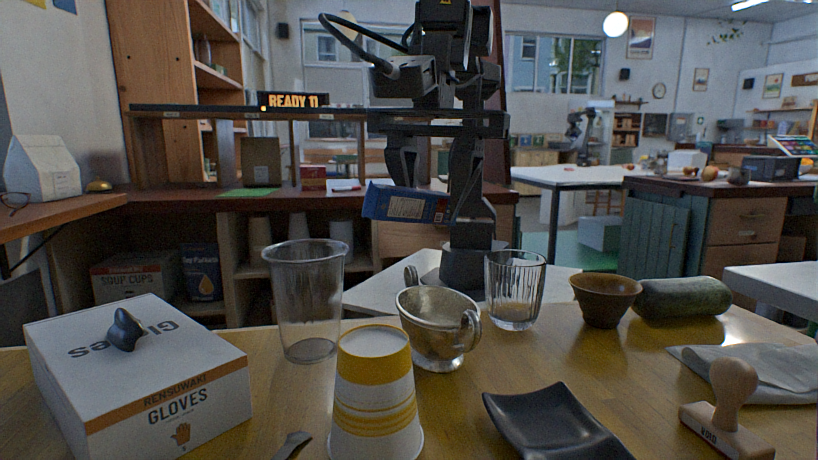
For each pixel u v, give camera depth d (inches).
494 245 35.56
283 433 13.78
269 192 65.53
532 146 324.82
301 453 12.92
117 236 74.27
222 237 61.38
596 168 150.37
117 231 74.33
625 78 325.07
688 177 89.49
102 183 63.03
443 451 13.04
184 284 72.07
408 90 13.15
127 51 76.68
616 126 336.28
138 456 11.80
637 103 336.30
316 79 286.77
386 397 11.94
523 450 11.93
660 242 87.01
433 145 308.85
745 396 12.49
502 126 15.60
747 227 79.90
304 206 62.04
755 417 14.71
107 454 11.18
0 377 16.86
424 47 15.65
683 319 22.60
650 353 19.02
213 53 120.99
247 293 72.56
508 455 12.89
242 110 69.14
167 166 79.08
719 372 12.77
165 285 64.23
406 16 287.17
